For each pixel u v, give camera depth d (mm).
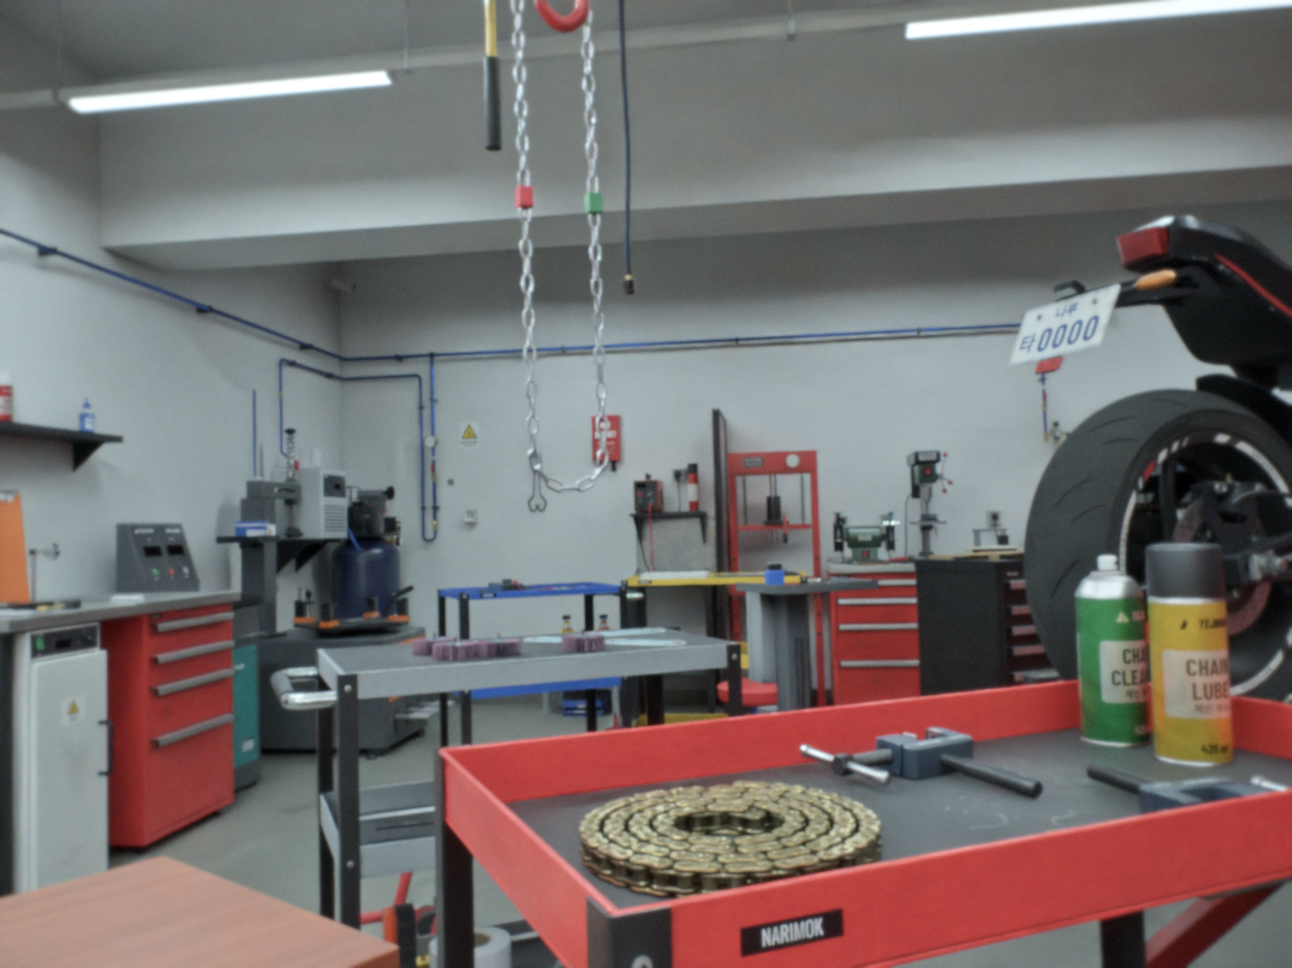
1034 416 6175
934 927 551
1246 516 1751
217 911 861
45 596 4028
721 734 958
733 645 2004
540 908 591
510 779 879
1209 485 1715
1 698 2928
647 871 652
